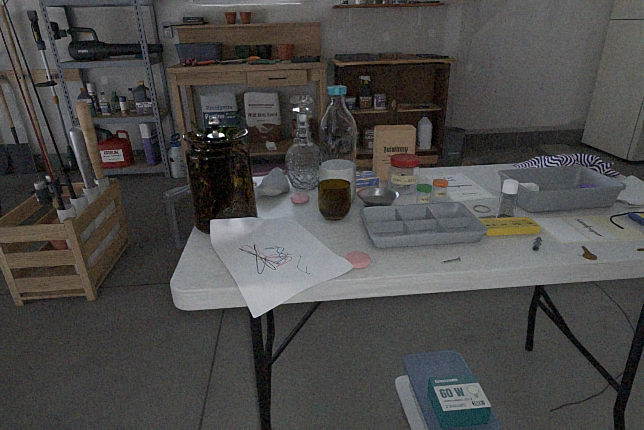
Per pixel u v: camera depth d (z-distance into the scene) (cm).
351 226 97.8
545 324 176.4
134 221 280.1
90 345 171.3
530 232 92.2
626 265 82.1
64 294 197.0
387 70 337.1
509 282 81.2
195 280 78.5
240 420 137.1
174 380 153.3
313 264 82.6
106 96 365.1
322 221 100.6
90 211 200.2
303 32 356.2
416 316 183.2
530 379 149.8
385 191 111.4
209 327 179.8
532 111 404.2
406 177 112.7
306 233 94.9
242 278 78.5
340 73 334.8
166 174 356.1
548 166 125.0
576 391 144.5
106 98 365.8
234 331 177.0
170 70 308.4
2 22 335.5
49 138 375.2
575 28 376.1
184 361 161.9
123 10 339.6
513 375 151.7
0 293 206.8
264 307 75.5
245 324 181.0
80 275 193.6
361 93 359.9
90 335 176.9
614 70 370.4
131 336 175.7
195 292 75.9
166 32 345.8
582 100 404.8
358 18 357.5
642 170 348.3
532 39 376.7
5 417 140.3
